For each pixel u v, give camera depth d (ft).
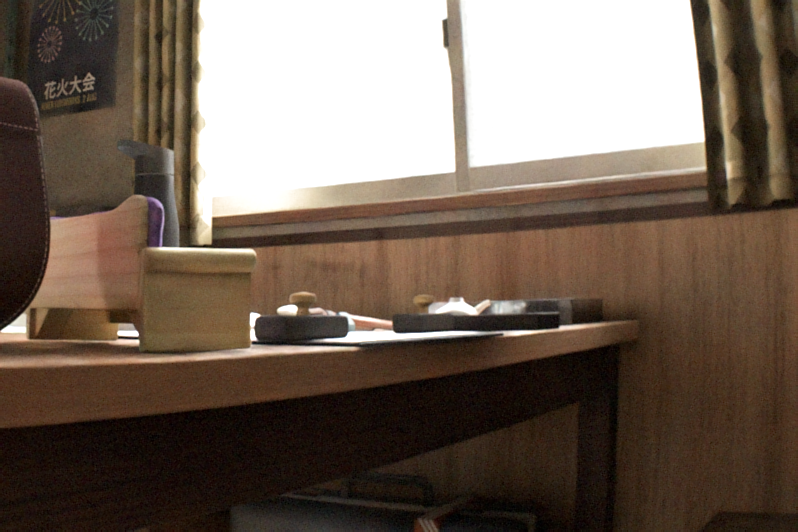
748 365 4.011
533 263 4.925
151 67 6.818
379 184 6.126
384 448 2.526
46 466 1.615
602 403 4.219
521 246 4.989
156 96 6.796
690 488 4.110
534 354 3.116
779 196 3.771
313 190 6.482
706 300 4.218
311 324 2.367
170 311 1.902
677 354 4.285
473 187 5.530
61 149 7.774
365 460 2.443
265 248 6.212
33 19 8.269
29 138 1.869
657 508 4.212
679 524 4.112
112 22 7.536
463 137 5.613
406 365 2.363
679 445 4.195
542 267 4.885
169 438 1.866
